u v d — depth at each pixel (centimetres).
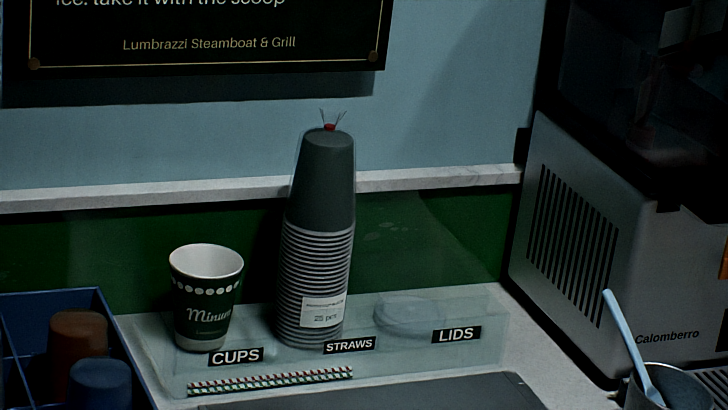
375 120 191.0
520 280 200.6
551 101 190.6
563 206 189.3
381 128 191.8
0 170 174.9
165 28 172.5
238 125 184.0
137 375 158.8
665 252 176.8
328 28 180.3
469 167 198.3
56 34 168.0
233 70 177.9
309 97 186.1
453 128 195.9
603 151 180.0
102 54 171.0
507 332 194.3
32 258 178.9
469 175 196.3
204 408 165.8
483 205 200.4
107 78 175.1
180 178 184.1
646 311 179.6
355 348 176.1
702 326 184.1
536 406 174.3
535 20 193.7
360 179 190.6
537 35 194.8
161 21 172.0
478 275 205.0
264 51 178.4
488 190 199.7
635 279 176.8
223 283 175.7
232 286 177.2
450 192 197.5
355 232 194.6
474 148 198.5
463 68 192.7
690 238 177.3
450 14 188.6
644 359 182.7
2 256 177.3
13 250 177.5
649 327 180.8
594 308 183.8
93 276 183.0
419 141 194.8
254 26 176.6
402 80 190.0
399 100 191.1
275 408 167.4
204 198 183.0
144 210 181.8
